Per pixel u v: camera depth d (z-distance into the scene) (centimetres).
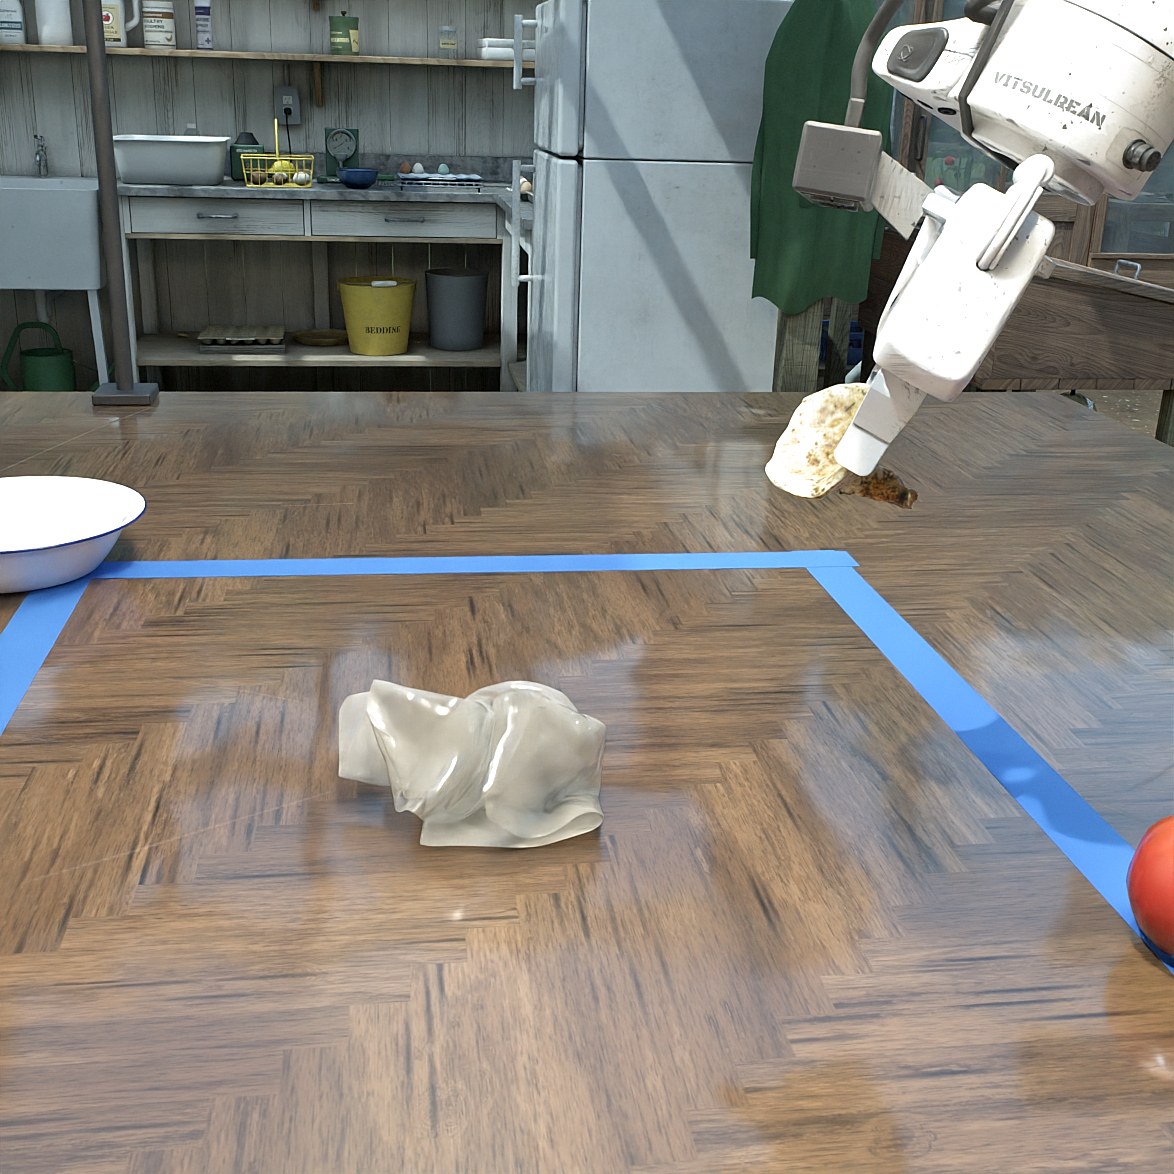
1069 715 79.6
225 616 90.0
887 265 423.0
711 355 353.0
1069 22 51.7
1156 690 83.3
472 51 524.4
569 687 81.1
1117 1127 47.7
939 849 65.0
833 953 56.9
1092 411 157.7
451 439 136.2
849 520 114.5
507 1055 50.3
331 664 83.2
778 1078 49.6
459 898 59.8
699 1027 52.1
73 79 508.1
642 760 72.6
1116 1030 52.7
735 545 107.3
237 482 119.6
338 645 86.0
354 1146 45.8
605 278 342.3
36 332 536.9
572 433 140.1
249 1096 47.9
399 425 141.1
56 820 65.0
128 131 516.8
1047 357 358.0
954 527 113.6
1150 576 103.4
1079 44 51.6
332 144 504.0
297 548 103.4
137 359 487.3
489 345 534.3
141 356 492.6
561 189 333.4
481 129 534.7
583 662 84.7
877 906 60.2
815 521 114.0
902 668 85.3
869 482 62.2
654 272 343.6
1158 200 665.5
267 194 469.3
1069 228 637.9
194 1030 51.1
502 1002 53.2
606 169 333.3
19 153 514.0
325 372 551.1
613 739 74.8
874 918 59.4
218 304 543.1
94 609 90.5
